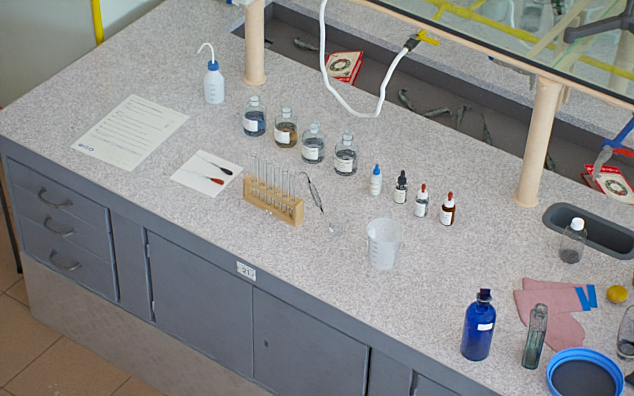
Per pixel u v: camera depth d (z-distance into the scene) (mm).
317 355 3353
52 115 3667
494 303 3157
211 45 3617
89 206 3597
